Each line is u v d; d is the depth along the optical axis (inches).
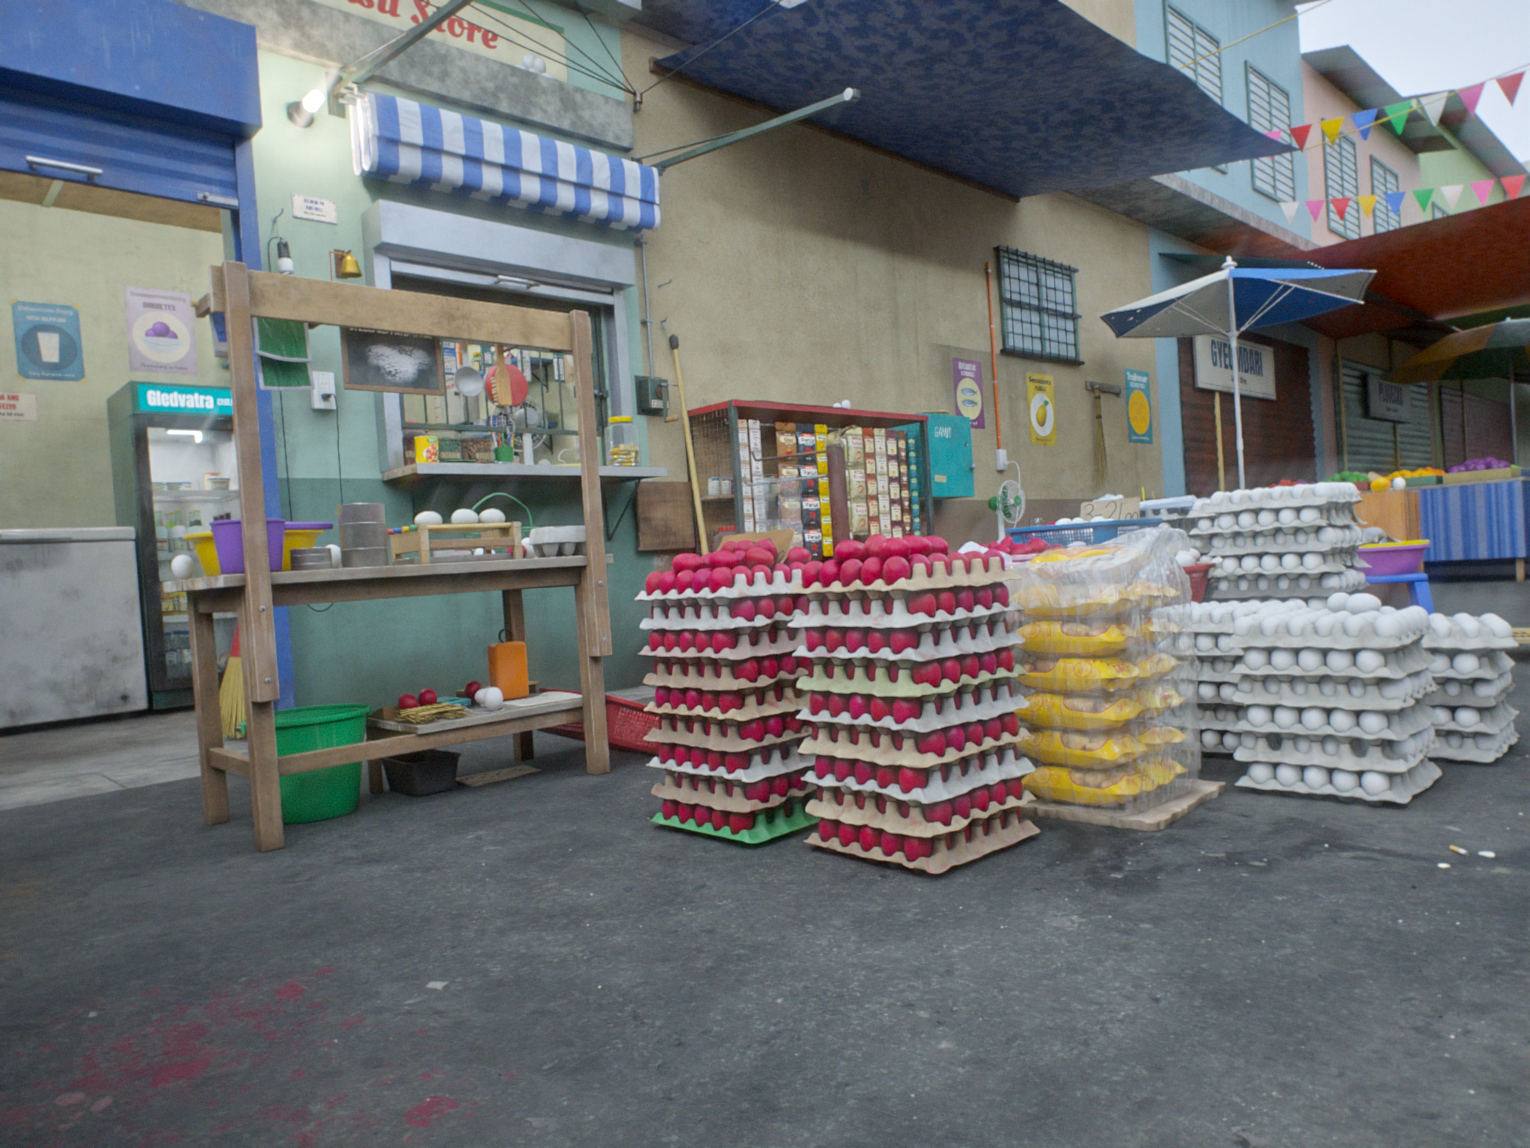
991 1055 39.14
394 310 84.98
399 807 90.35
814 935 52.92
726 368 188.52
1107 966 46.58
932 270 233.67
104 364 190.03
